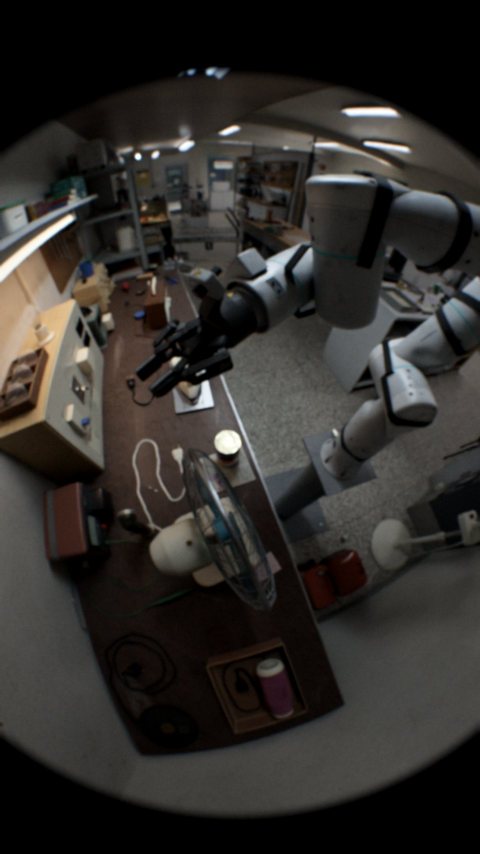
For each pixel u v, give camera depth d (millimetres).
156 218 2965
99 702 341
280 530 655
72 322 633
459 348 301
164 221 2801
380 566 1355
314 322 2561
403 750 145
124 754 245
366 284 224
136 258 1715
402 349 405
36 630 319
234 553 354
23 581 360
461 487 1041
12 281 462
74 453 565
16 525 411
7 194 279
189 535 352
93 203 1202
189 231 2470
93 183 1069
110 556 593
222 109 663
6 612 267
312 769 192
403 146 1215
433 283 3127
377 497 1594
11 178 253
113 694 386
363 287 228
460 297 261
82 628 473
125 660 450
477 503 914
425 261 176
